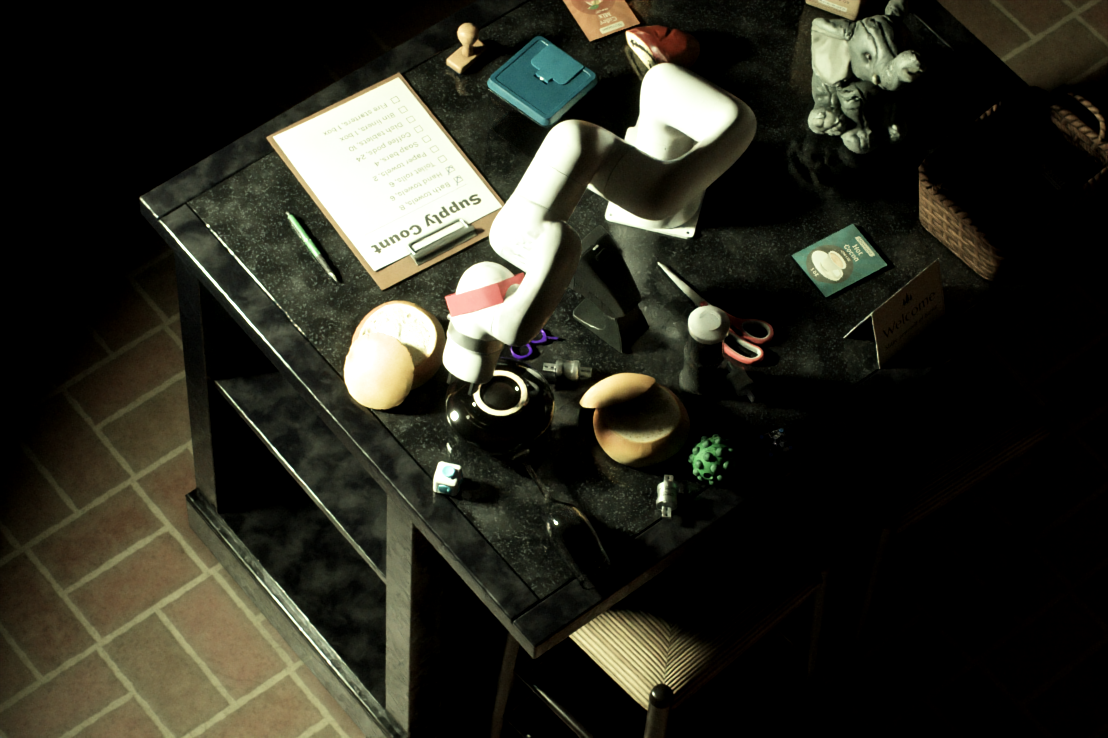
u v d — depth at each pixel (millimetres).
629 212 3959
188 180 4293
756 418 4129
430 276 4226
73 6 5649
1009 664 4996
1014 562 4851
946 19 4542
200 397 4647
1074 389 5306
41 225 5368
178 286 4440
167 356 5232
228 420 4716
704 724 4903
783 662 4974
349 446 4093
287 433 4540
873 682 4963
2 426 5133
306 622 4831
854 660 4674
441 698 4693
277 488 4952
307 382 4118
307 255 4233
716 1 4533
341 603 4842
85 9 5647
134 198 5413
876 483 4424
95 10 5647
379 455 4061
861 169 4375
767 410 4137
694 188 3968
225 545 4928
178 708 4862
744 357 4169
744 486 4068
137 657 4908
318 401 4103
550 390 4078
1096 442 5248
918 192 4358
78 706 4852
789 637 4586
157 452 5124
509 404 4043
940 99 4456
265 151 4329
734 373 4134
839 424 4131
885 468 4434
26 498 5059
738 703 4928
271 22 5654
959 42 4518
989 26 5754
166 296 5300
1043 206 4348
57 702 4853
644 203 3927
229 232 4247
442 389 4125
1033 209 4344
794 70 4469
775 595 4314
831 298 4246
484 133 4370
